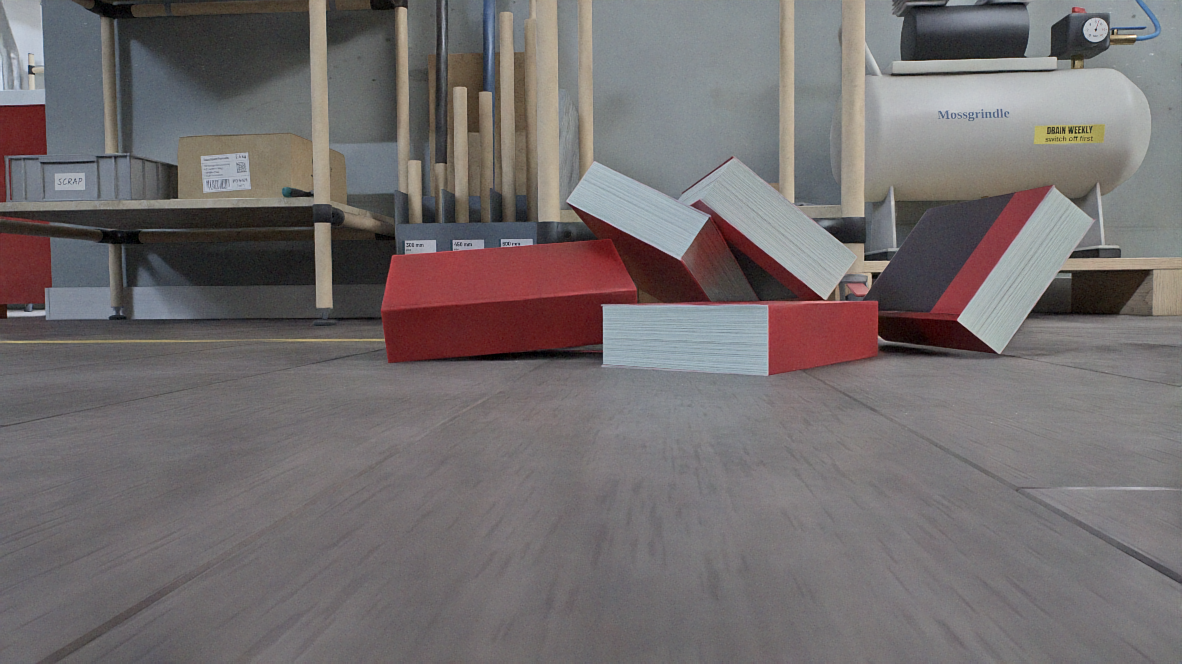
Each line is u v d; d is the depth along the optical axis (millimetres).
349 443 321
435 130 2061
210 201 1646
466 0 2118
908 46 1849
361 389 505
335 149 2157
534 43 1892
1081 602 151
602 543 190
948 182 1782
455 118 1861
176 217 1836
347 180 2159
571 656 131
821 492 236
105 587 164
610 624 143
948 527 200
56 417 399
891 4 2048
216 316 2186
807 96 2071
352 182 2158
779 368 577
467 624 144
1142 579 163
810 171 2079
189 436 341
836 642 135
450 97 2105
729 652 132
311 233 2122
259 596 158
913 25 1812
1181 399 424
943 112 1731
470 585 163
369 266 2165
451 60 2100
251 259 2185
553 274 740
